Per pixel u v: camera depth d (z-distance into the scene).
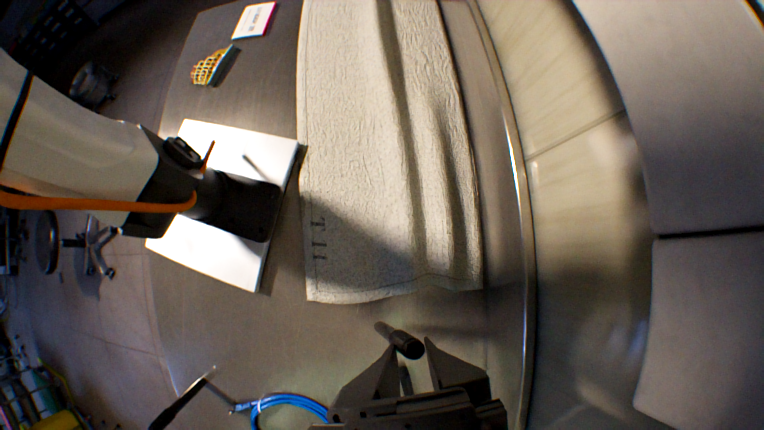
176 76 0.288
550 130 0.197
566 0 0.126
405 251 0.274
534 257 0.233
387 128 0.291
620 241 0.132
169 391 0.924
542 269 0.225
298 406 0.269
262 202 0.268
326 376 0.283
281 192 0.275
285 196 0.297
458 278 0.298
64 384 0.652
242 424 0.258
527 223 0.235
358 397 0.095
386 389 0.115
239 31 0.300
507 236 0.261
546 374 0.204
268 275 0.286
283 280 0.288
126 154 0.097
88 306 0.866
